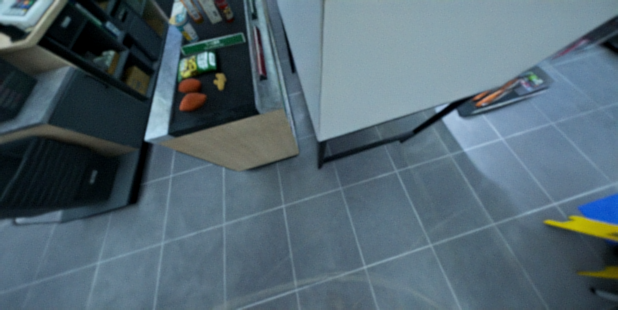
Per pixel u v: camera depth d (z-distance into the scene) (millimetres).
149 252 1219
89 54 1496
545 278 1000
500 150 1333
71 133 1073
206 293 1094
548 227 1102
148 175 1473
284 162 1428
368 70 327
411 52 315
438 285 1024
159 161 1523
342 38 240
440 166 1317
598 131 1337
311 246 1159
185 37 808
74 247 1272
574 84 1530
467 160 1320
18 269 1238
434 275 1045
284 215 1254
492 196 1202
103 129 1220
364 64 307
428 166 1324
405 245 1120
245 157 1055
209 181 1408
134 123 1461
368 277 1066
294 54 727
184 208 1331
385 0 207
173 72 736
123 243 1258
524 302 965
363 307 1008
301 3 298
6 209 843
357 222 1198
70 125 1049
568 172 1230
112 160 1374
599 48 1678
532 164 1272
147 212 1340
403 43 286
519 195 1192
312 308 1023
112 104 1320
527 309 952
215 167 1457
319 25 217
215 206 1320
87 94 1174
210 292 1094
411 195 1246
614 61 1600
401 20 241
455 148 1367
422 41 296
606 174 1206
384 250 1118
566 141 1324
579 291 966
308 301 1039
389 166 1347
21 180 894
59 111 1015
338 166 1378
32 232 1343
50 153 1018
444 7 243
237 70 728
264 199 1314
